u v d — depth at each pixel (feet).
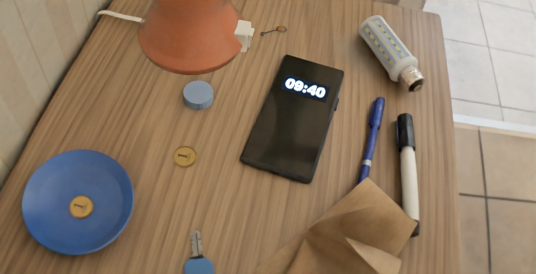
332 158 1.399
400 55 1.584
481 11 5.845
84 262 1.110
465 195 3.873
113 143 1.398
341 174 1.358
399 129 1.437
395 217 1.132
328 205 1.281
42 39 1.473
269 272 1.123
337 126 1.488
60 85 1.554
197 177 1.332
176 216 1.236
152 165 1.352
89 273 1.088
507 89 4.842
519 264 3.329
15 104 1.359
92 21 1.845
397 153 1.416
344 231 1.179
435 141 1.451
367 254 1.012
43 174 1.234
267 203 1.281
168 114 1.493
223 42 1.606
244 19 1.841
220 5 1.531
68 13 1.627
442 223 1.234
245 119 1.495
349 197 1.250
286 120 1.461
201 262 1.129
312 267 1.090
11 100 1.333
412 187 1.271
